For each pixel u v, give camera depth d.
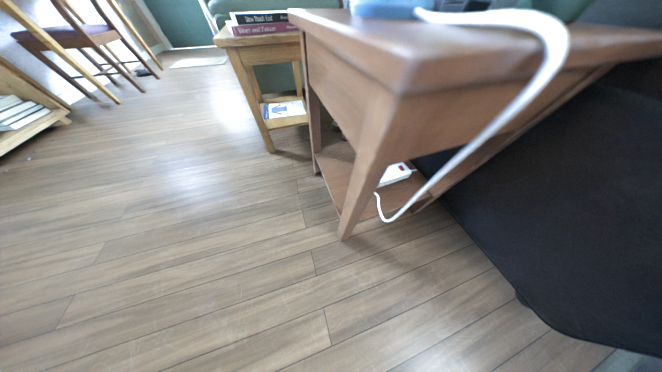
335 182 0.509
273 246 0.519
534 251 0.334
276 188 0.674
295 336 0.380
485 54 0.081
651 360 0.350
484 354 0.360
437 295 0.435
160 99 1.243
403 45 0.074
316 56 0.273
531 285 0.355
